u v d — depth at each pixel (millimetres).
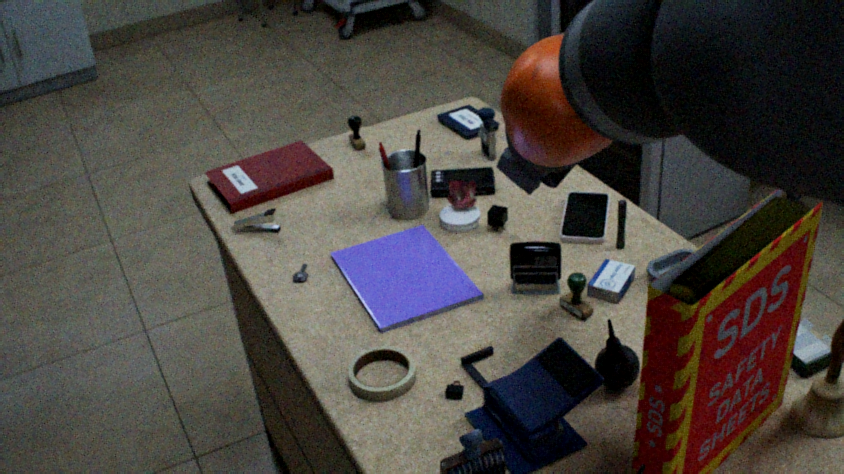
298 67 4332
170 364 2510
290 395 1614
